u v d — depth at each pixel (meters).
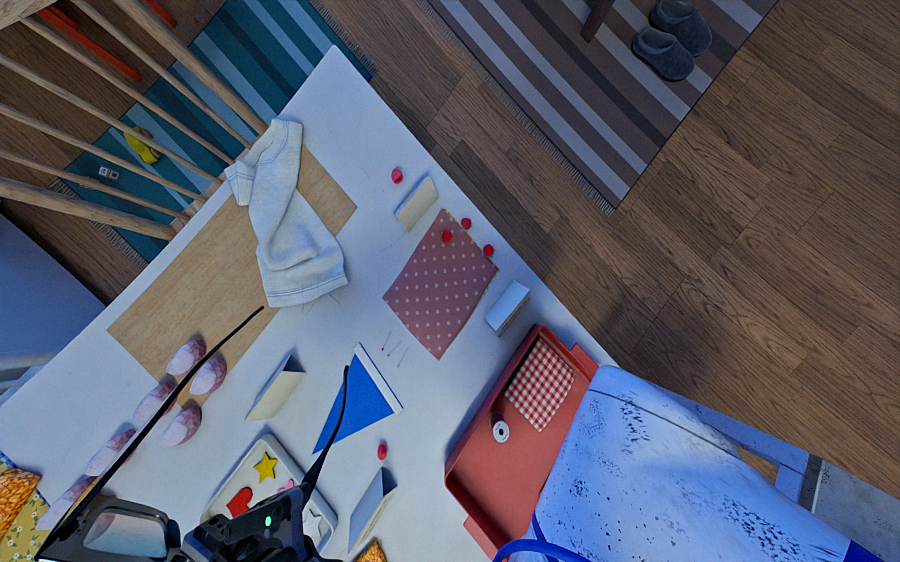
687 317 1.304
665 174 1.343
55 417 0.566
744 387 1.286
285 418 0.563
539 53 1.376
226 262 0.581
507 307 0.535
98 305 1.250
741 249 1.321
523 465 0.552
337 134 0.597
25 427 0.566
